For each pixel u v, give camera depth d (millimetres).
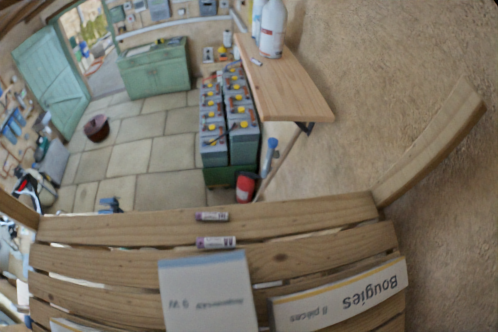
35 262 219
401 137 257
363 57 291
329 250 244
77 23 2863
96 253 241
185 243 253
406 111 229
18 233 877
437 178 178
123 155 2252
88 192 2024
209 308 119
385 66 238
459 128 86
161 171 2138
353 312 165
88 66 3672
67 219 263
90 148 2338
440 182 171
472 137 90
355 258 236
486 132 60
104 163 2208
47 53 1345
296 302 178
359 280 182
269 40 508
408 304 207
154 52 2040
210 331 111
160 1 1533
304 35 520
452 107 88
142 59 2118
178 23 1983
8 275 617
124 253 244
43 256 228
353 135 411
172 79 2525
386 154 312
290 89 489
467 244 100
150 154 2251
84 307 200
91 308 201
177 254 246
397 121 260
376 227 255
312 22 423
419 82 170
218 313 117
